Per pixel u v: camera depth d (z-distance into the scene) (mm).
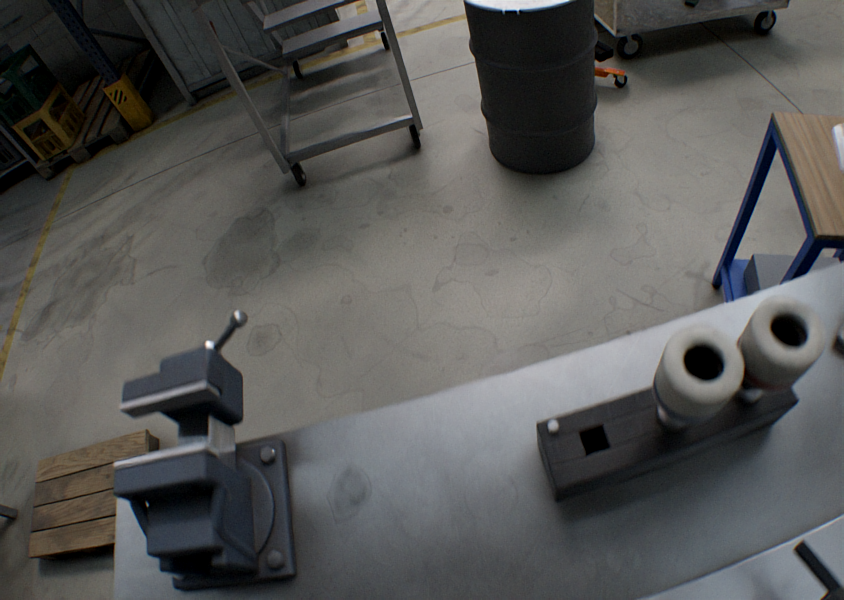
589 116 1824
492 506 519
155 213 2497
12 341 2251
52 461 1641
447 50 2706
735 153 1840
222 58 1668
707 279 1571
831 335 518
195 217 2380
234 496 519
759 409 435
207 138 2786
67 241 2608
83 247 2522
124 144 3073
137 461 473
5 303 2460
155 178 2698
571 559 468
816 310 540
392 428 596
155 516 474
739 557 422
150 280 2207
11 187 3321
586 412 481
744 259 1430
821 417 472
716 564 426
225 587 523
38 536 1468
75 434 1812
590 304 1629
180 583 519
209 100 3069
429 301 1782
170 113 3129
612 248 1729
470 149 2177
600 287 1655
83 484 1555
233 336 1899
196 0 1473
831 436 457
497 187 2013
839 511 413
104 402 1869
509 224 1893
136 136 3086
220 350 654
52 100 2863
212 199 2426
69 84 3756
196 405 552
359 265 1948
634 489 491
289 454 605
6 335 2294
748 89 2035
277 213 2235
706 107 2022
